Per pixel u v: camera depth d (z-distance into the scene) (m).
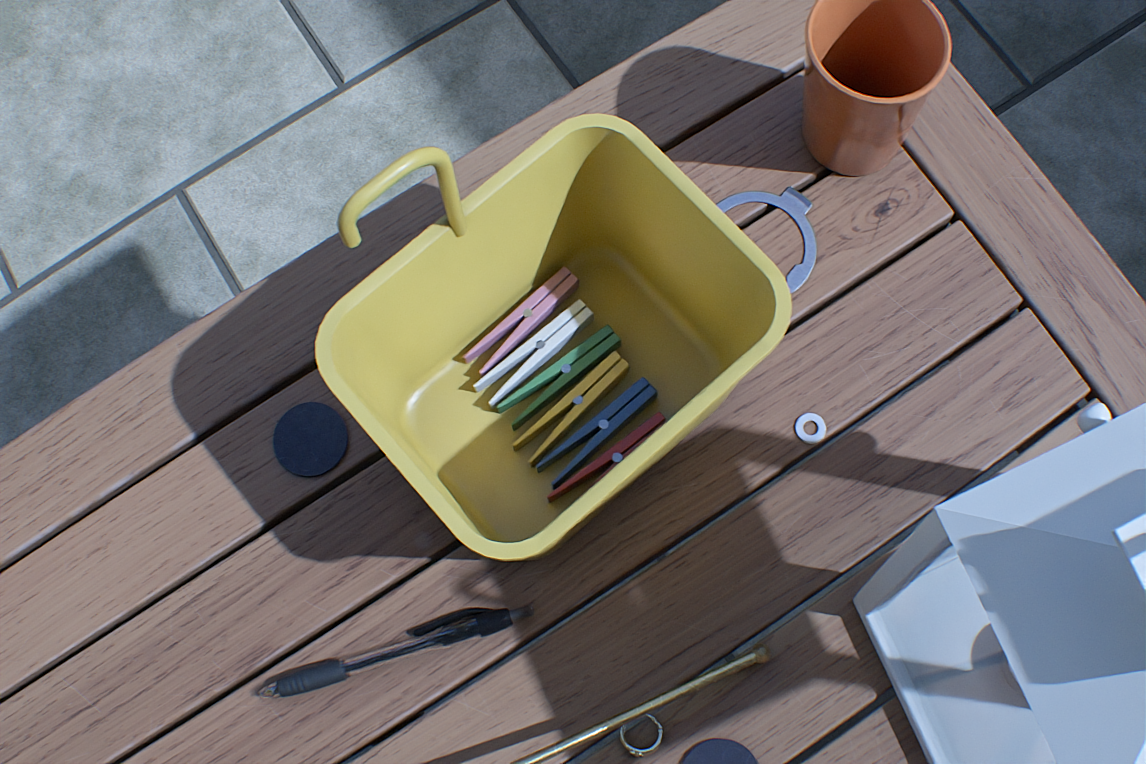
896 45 0.744
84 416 0.746
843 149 0.748
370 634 0.707
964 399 0.739
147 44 1.672
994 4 1.664
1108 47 1.644
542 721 0.692
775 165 0.785
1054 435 0.732
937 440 0.733
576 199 0.721
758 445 0.734
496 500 0.723
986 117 0.792
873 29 0.742
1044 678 0.490
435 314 0.704
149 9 1.689
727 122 0.794
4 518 0.729
